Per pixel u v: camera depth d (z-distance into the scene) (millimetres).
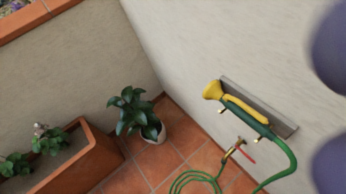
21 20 718
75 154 1026
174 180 1195
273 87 383
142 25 835
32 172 1017
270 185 876
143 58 1201
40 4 775
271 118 437
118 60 1085
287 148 391
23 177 1014
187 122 1433
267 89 404
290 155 391
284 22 267
